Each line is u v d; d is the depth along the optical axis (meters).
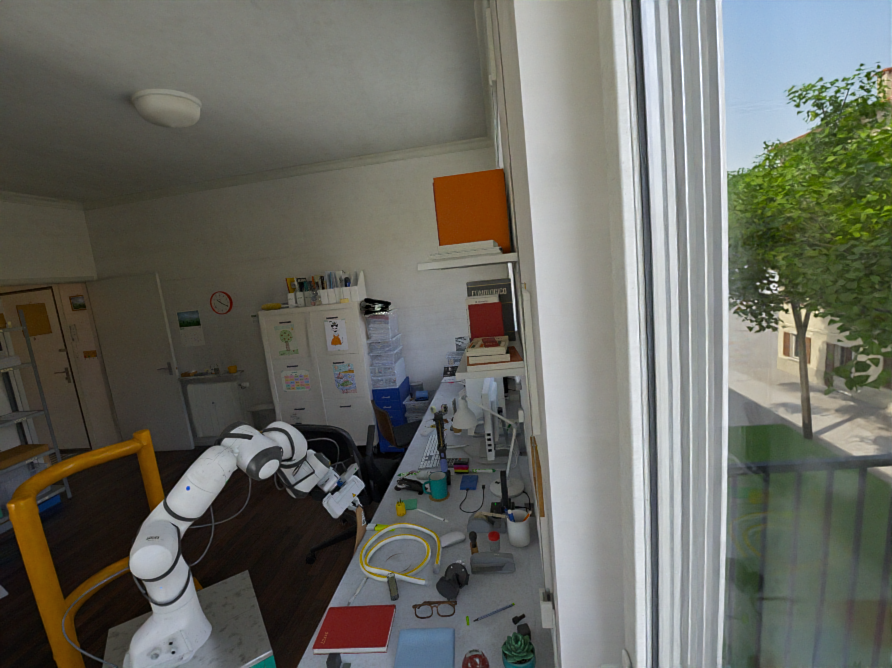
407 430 3.527
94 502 3.700
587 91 0.618
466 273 4.183
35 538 1.540
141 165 3.570
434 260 1.224
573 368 0.690
